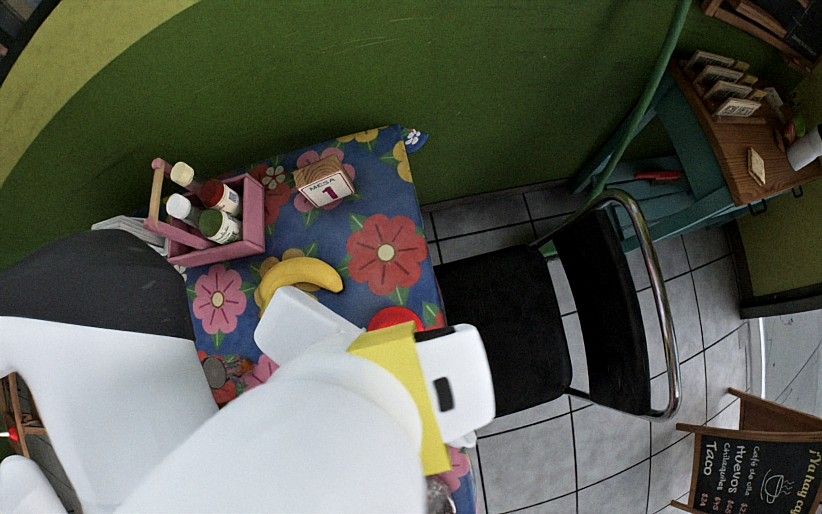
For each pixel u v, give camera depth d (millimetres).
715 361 938
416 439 130
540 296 712
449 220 1251
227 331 477
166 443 80
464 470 388
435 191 1087
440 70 523
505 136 791
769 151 369
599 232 423
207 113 489
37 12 133
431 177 973
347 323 280
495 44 466
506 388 673
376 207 494
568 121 742
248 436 64
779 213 670
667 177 904
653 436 923
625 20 382
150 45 300
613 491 890
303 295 281
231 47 369
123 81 333
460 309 727
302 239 497
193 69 381
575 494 922
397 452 85
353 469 64
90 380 66
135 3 223
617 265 400
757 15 183
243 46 376
